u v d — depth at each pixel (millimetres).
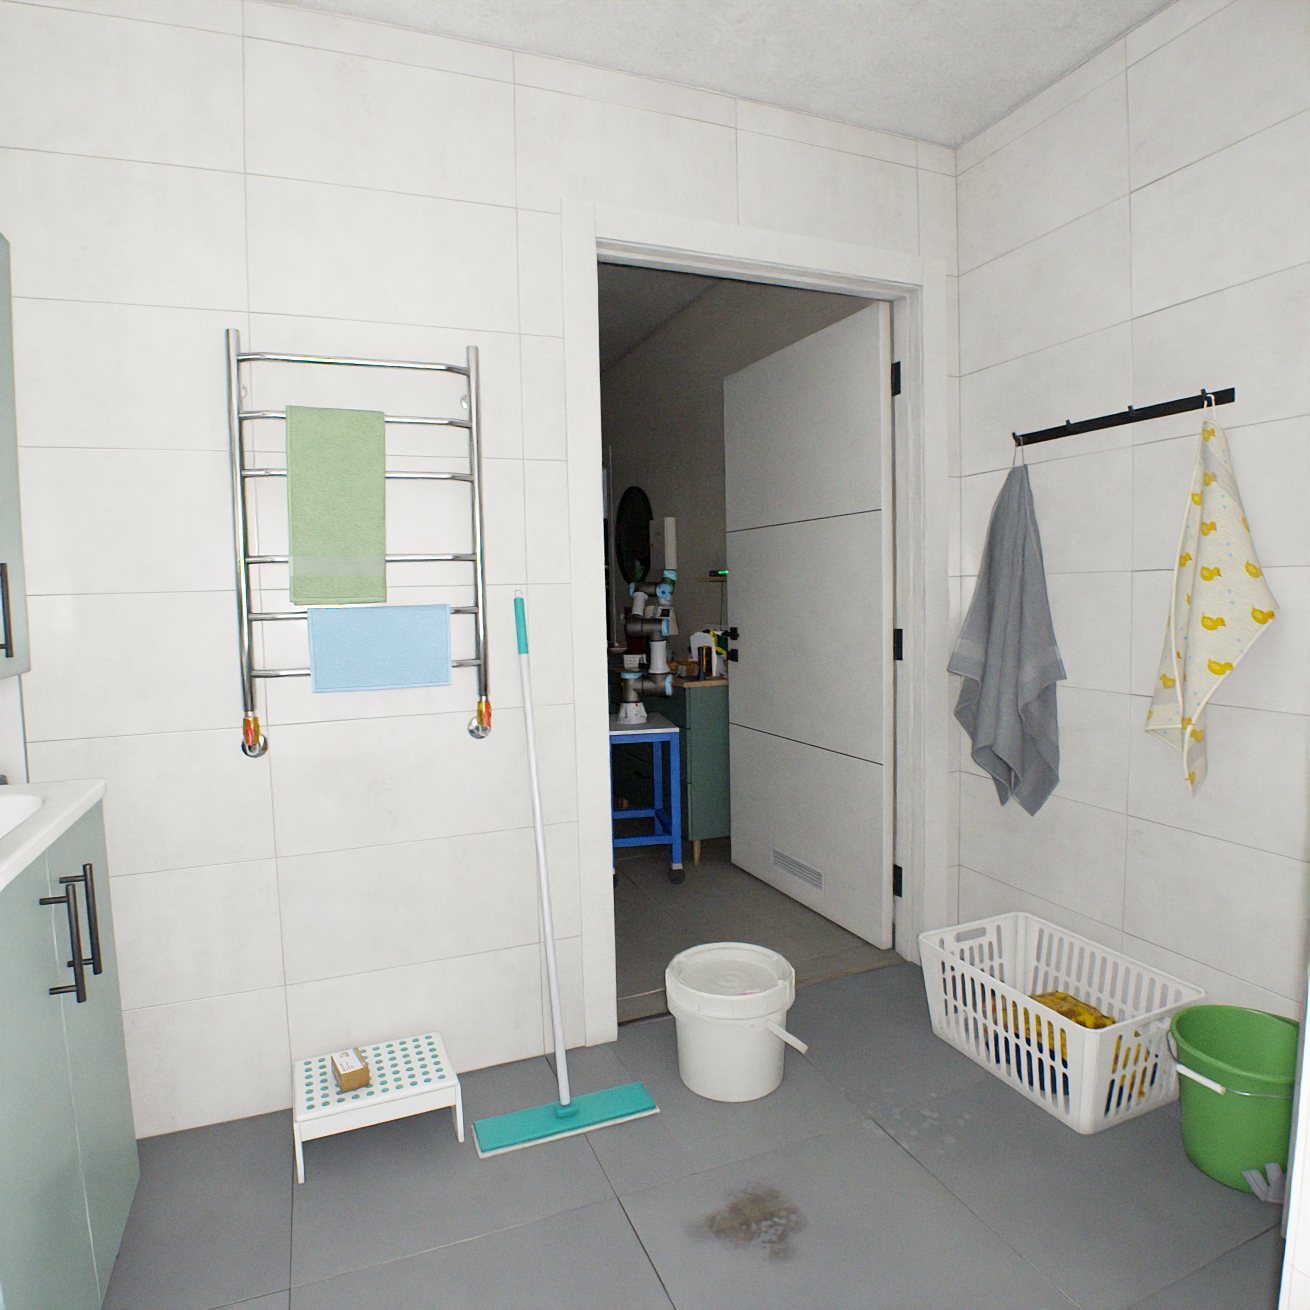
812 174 2258
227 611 1781
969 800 2532
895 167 2359
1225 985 1792
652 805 3886
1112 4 1785
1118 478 1999
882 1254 1423
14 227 1590
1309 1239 644
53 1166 1046
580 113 2007
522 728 2041
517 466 2000
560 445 2037
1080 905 2159
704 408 4114
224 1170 1667
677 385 4402
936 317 2425
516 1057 2080
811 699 2950
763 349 3553
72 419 1651
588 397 2045
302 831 1863
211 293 1733
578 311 2023
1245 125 1651
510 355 1979
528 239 1978
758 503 3212
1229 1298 1280
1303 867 1632
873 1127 1780
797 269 2255
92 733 1696
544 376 2012
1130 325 1941
